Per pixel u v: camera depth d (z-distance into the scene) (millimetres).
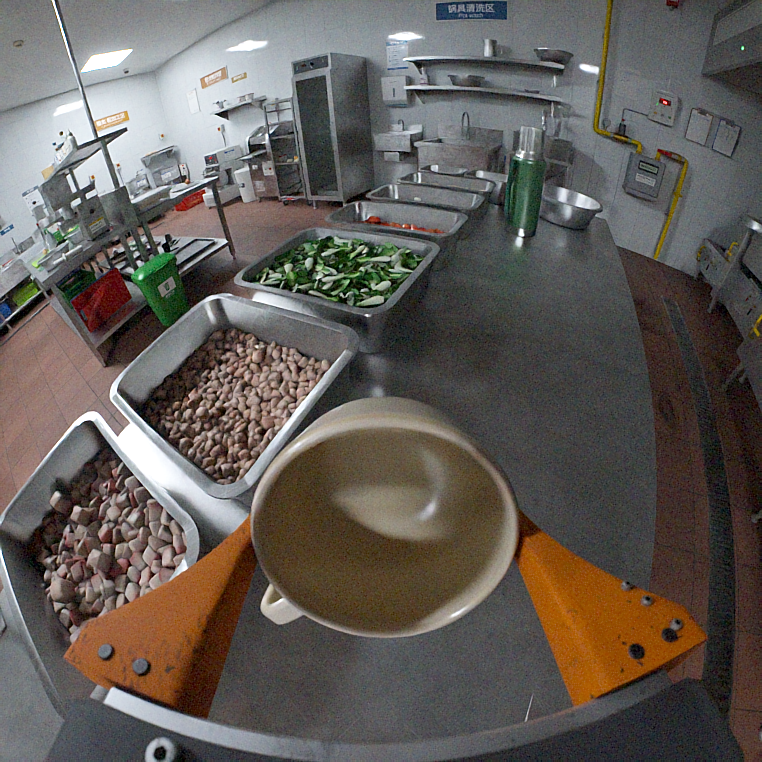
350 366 510
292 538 117
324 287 530
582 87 1810
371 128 3078
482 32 1818
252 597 275
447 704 192
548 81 1926
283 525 114
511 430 412
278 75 2867
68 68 1625
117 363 1784
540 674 200
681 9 848
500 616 253
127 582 231
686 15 859
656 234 2361
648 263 2462
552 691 184
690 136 1523
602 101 1807
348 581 121
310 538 131
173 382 442
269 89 3059
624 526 295
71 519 249
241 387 428
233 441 371
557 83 1900
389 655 234
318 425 94
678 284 2204
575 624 54
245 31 2435
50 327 2347
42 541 242
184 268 2235
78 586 216
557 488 347
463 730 170
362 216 822
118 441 302
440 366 500
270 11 2168
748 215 1449
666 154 1709
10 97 1386
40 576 207
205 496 360
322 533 138
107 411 1483
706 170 1632
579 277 685
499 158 2746
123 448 295
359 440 142
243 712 181
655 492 316
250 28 2392
